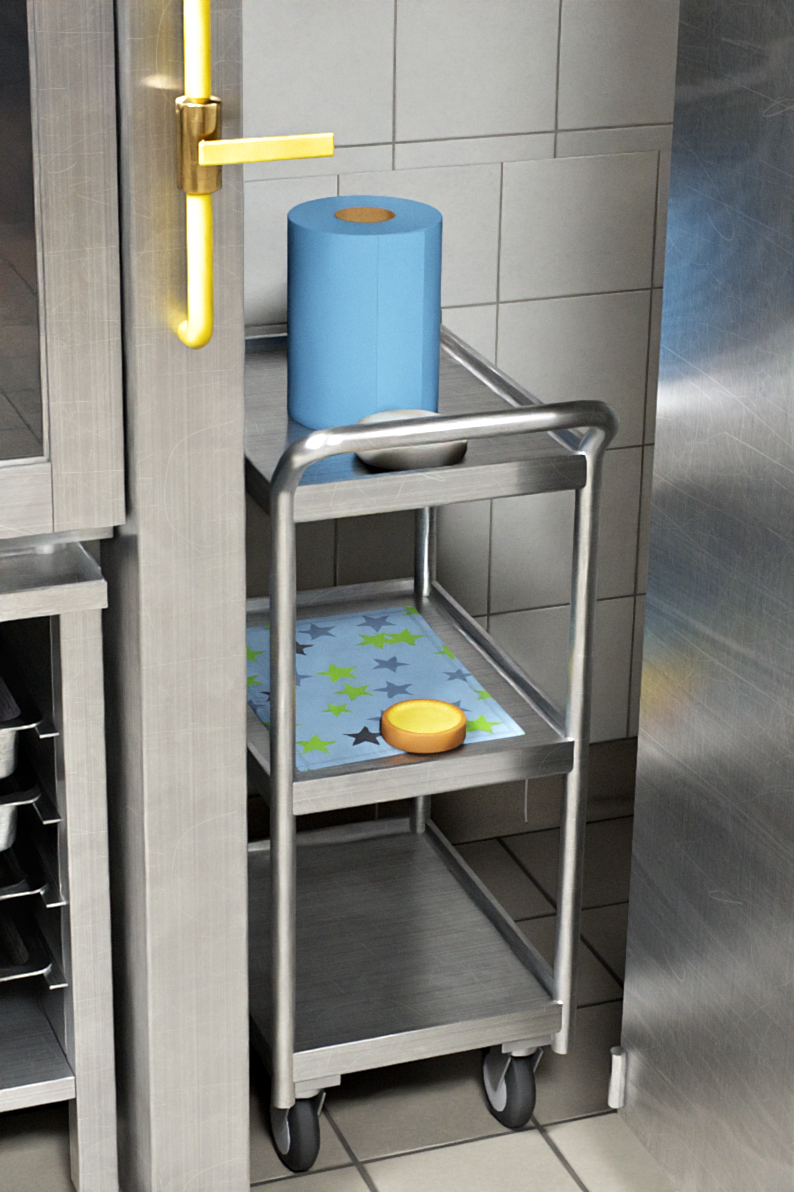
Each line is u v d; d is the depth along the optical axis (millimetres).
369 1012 2773
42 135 2218
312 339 2593
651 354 3323
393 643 2894
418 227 2564
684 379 2315
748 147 2153
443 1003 2791
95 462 2342
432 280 2593
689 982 2458
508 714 2738
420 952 2885
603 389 3318
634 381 3329
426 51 3072
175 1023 2557
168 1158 2612
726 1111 2416
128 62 2195
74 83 2211
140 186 2237
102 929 2584
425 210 2622
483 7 3076
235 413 2344
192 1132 2611
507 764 2632
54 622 2471
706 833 2384
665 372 2348
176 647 2409
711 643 2328
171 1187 2627
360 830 3120
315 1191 2765
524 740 2683
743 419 2220
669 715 2428
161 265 2270
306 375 2613
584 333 3280
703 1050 2447
